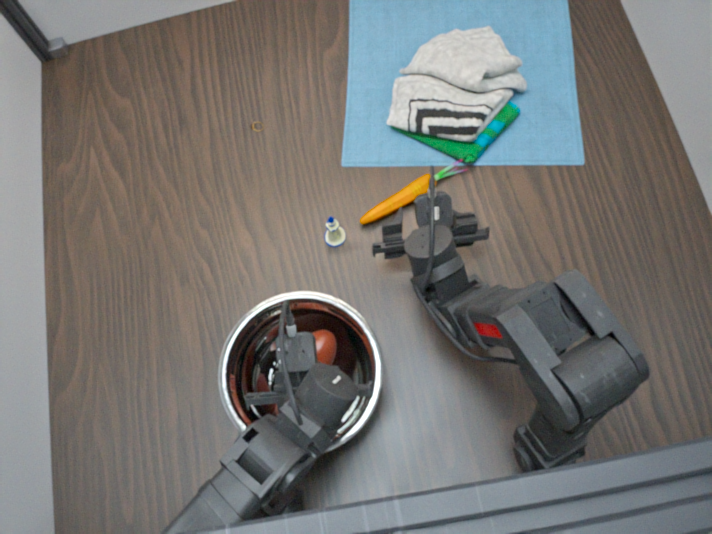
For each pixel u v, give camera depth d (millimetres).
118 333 1016
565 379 516
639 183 962
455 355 927
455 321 742
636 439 856
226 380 839
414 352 937
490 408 897
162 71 1157
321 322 921
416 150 1033
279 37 1141
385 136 1049
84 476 955
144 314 1020
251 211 1046
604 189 967
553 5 1077
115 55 1185
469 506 203
